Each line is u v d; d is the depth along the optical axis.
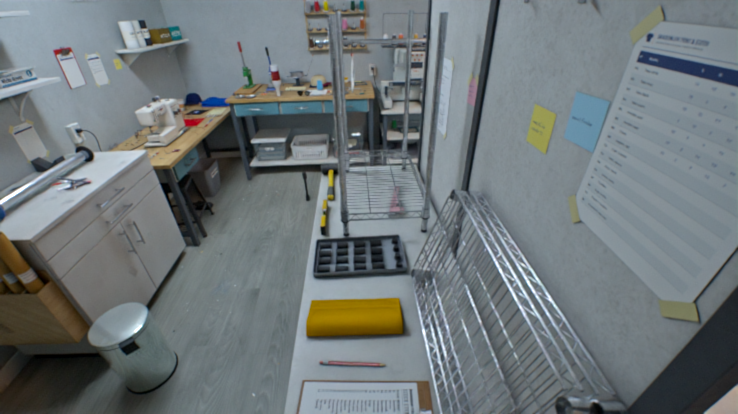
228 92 3.644
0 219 1.372
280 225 2.789
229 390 1.587
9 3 1.673
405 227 1.315
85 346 1.651
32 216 1.389
